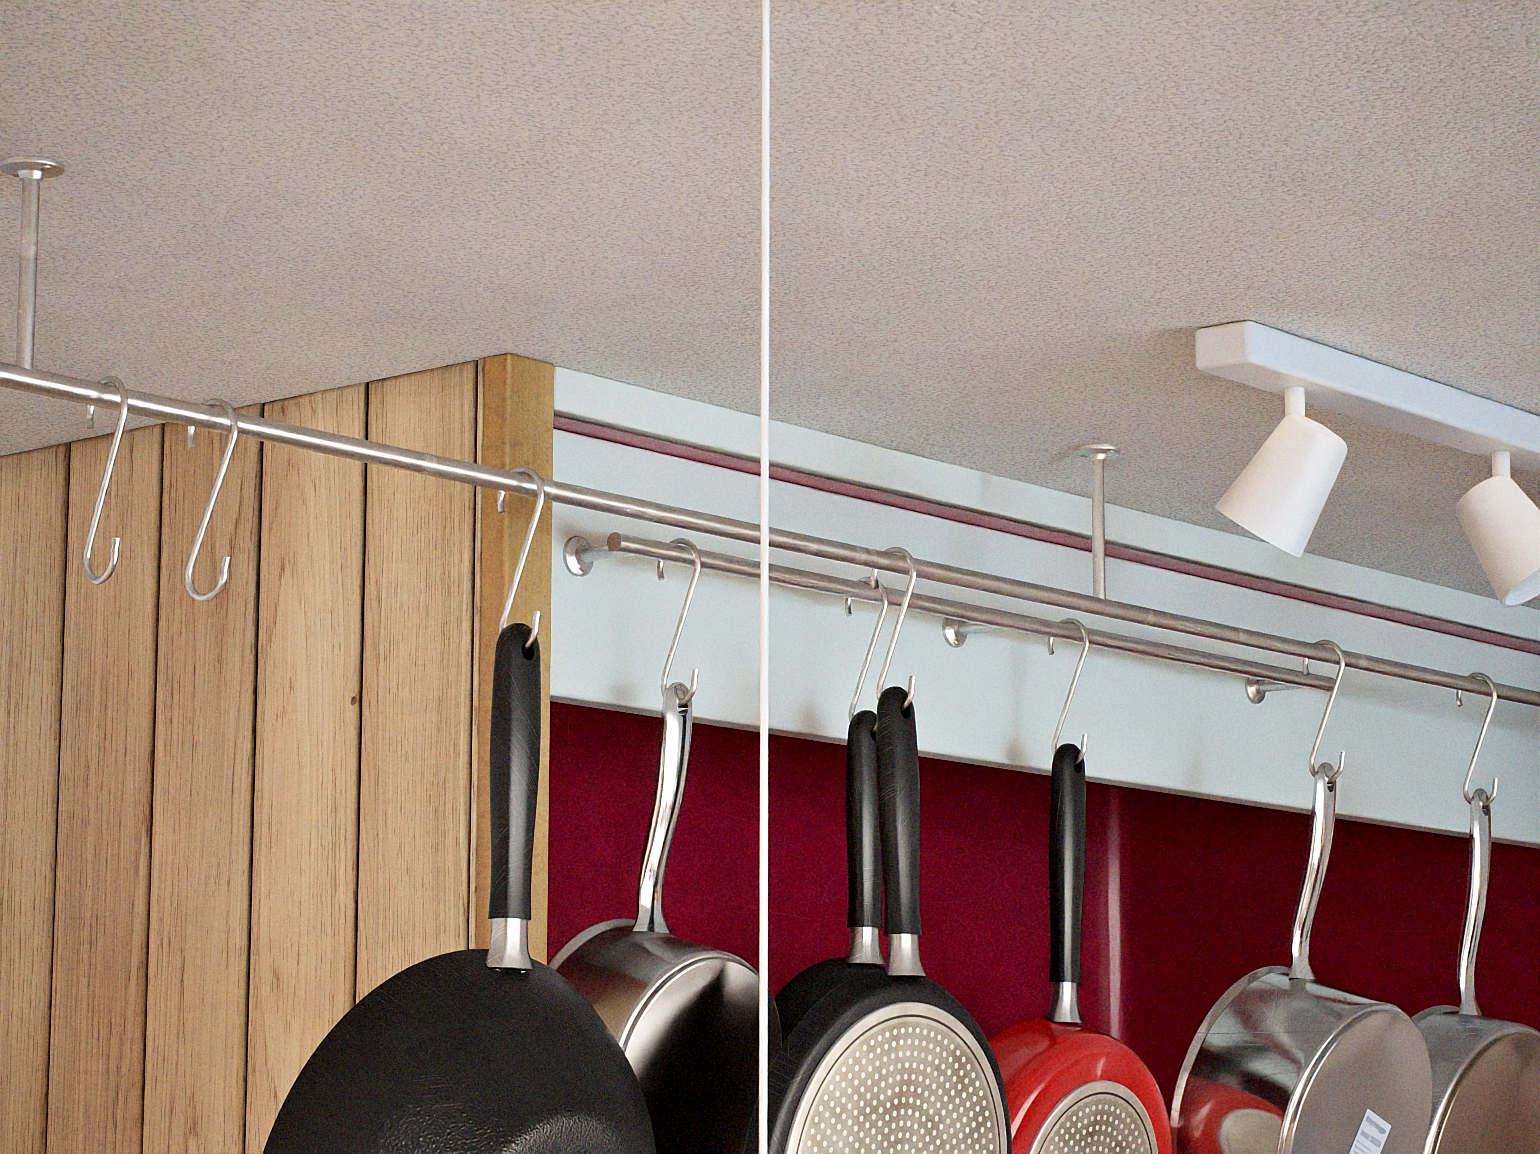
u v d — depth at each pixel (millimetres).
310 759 2313
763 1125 1234
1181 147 1806
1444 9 1596
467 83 1705
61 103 1738
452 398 2272
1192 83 1702
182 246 1998
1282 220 1940
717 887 3289
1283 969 2716
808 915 3382
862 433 2482
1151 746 2791
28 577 2523
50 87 1713
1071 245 1992
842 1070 2232
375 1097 1947
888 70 1684
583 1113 2000
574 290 2093
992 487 2616
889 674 2554
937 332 2193
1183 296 2104
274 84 1707
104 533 2475
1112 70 1683
